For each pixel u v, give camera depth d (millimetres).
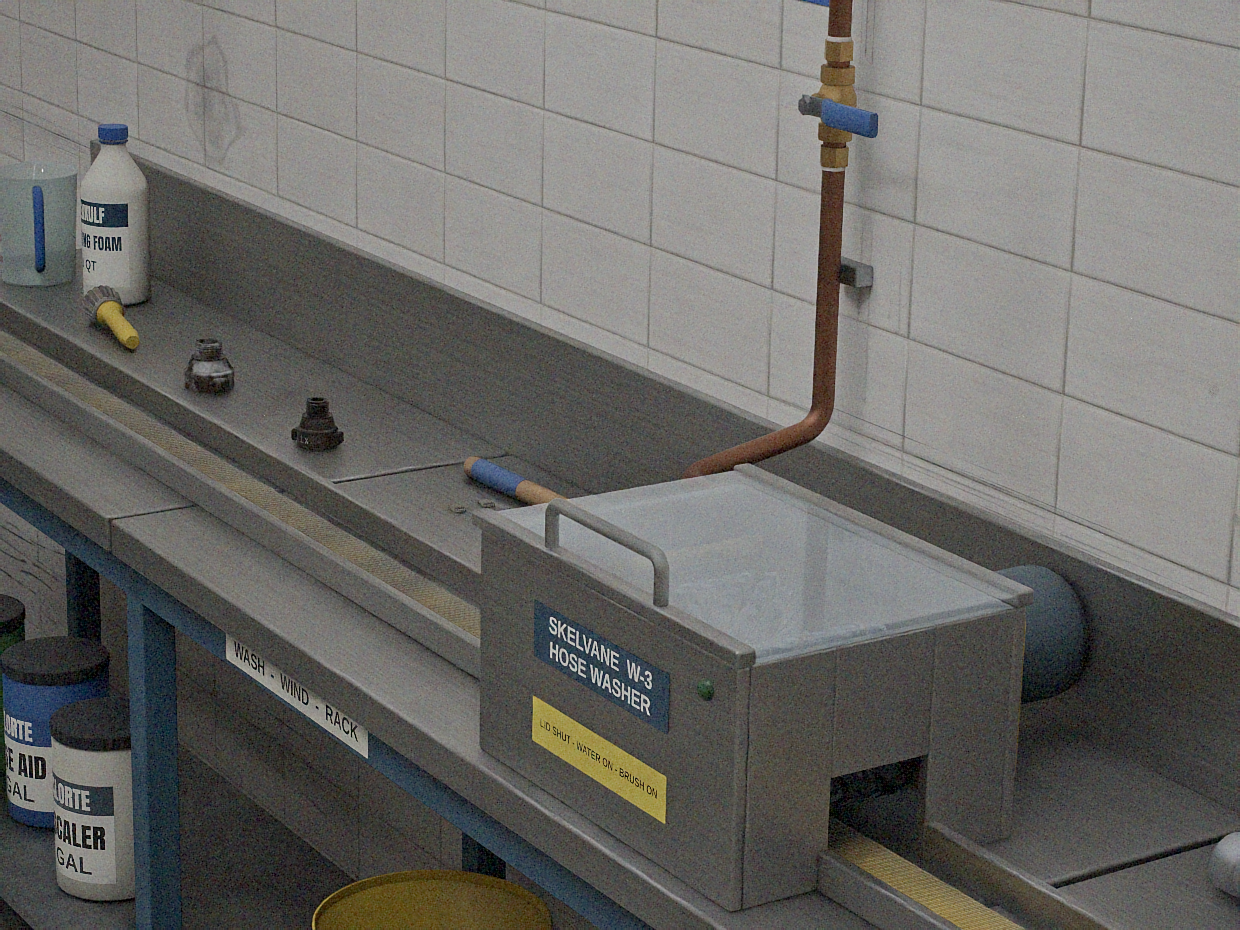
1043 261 2607
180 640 4349
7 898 3740
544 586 2423
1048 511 2651
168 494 3226
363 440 3441
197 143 4056
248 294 3939
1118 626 2559
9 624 4049
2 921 4056
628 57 3119
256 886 3771
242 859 3848
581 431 3268
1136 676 2549
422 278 3534
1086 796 2488
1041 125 2582
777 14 2886
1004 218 2642
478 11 3368
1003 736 2368
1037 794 2490
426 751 2598
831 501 2543
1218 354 2437
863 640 2261
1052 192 2582
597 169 3202
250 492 3217
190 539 3081
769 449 2818
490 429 3439
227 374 3628
